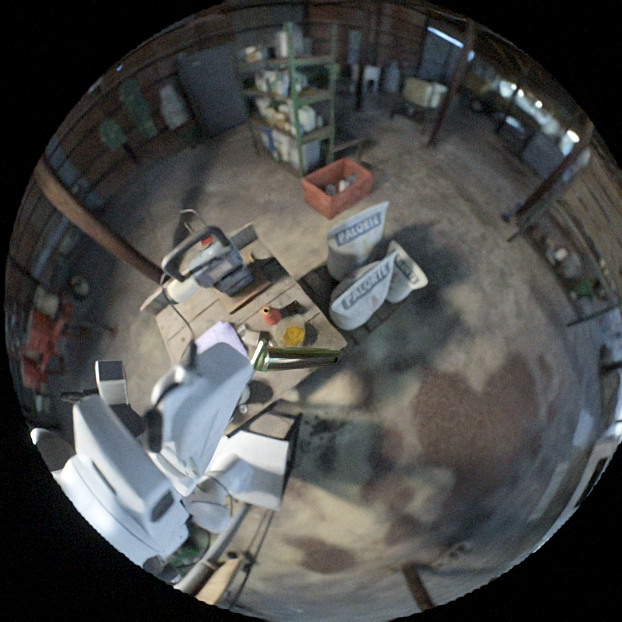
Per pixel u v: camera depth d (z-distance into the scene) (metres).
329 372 1.380
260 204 1.907
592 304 1.573
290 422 1.260
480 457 1.106
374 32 1.801
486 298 1.574
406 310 1.533
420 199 1.962
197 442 0.104
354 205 1.895
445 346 1.435
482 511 0.882
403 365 1.392
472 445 1.153
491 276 1.654
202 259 0.515
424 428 1.231
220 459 0.637
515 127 4.658
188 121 2.301
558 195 0.937
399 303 1.425
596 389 1.095
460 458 1.124
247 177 2.082
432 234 1.794
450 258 1.705
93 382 1.227
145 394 1.262
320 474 1.131
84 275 1.685
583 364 1.274
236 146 2.399
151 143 2.122
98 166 1.536
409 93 2.128
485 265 1.694
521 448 1.074
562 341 1.405
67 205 0.393
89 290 1.537
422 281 1.056
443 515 0.936
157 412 0.072
